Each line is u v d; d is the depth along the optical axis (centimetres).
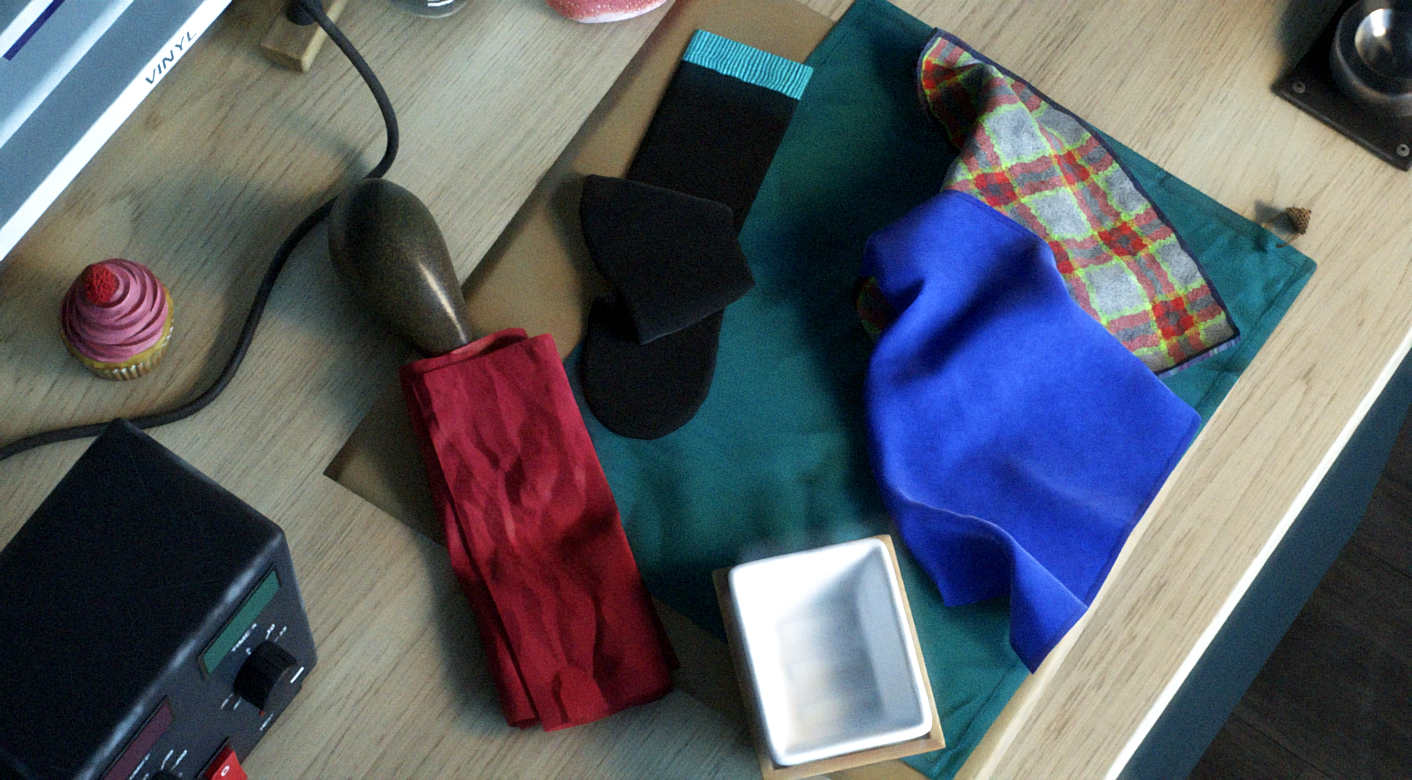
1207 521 190.3
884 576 183.4
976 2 204.3
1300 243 197.6
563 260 196.9
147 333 190.6
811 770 180.1
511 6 204.1
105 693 163.4
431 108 201.1
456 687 186.0
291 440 192.1
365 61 193.8
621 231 196.3
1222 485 191.2
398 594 188.2
